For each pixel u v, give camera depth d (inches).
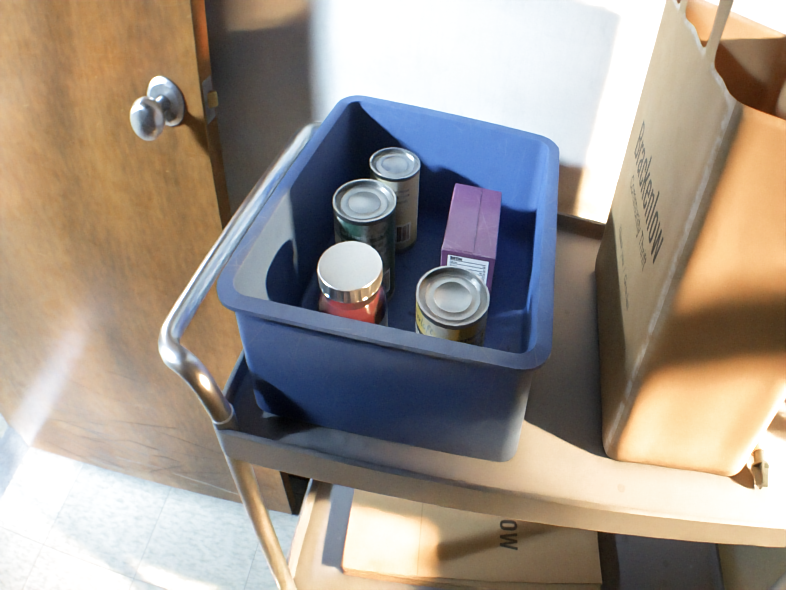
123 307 31.86
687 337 19.07
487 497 19.88
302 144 26.55
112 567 38.89
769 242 16.76
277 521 48.22
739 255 17.06
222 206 28.74
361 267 19.34
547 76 29.37
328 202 25.40
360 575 29.56
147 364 35.39
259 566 44.81
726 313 18.50
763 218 16.23
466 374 18.36
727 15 15.18
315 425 20.04
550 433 23.29
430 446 20.73
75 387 36.37
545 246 22.27
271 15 25.88
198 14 22.14
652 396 20.79
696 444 22.85
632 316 21.87
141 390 37.09
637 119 25.64
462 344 17.58
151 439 40.97
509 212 30.81
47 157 24.27
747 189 15.58
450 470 20.71
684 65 19.08
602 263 29.79
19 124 22.62
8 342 32.59
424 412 19.50
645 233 21.56
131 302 31.68
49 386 36.08
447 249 24.03
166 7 21.06
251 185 32.15
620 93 30.10
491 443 20.66
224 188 28.66
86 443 41.08
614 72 29.35
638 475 23.14
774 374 20.36
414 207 26.88
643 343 19.57
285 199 19.89
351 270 19.09
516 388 18.88
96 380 36.04
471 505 20.21
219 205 28.33
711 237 16.50
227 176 31.58
